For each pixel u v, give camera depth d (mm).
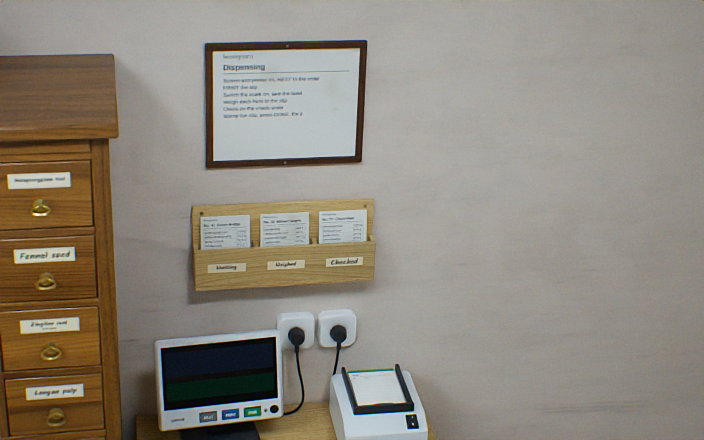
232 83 2499
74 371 2308
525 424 3029
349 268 2682
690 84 2710
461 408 2970
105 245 2209
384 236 2726
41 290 2224
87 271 2225
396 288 2790
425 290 2807
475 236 2771
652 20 2625
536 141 2697
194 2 2418
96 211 2178
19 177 2123
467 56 2579
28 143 2096
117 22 2406
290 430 2770
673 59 2675
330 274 2680
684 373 3057
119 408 2361
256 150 2572
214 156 2560
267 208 2626
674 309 2966
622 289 2911
